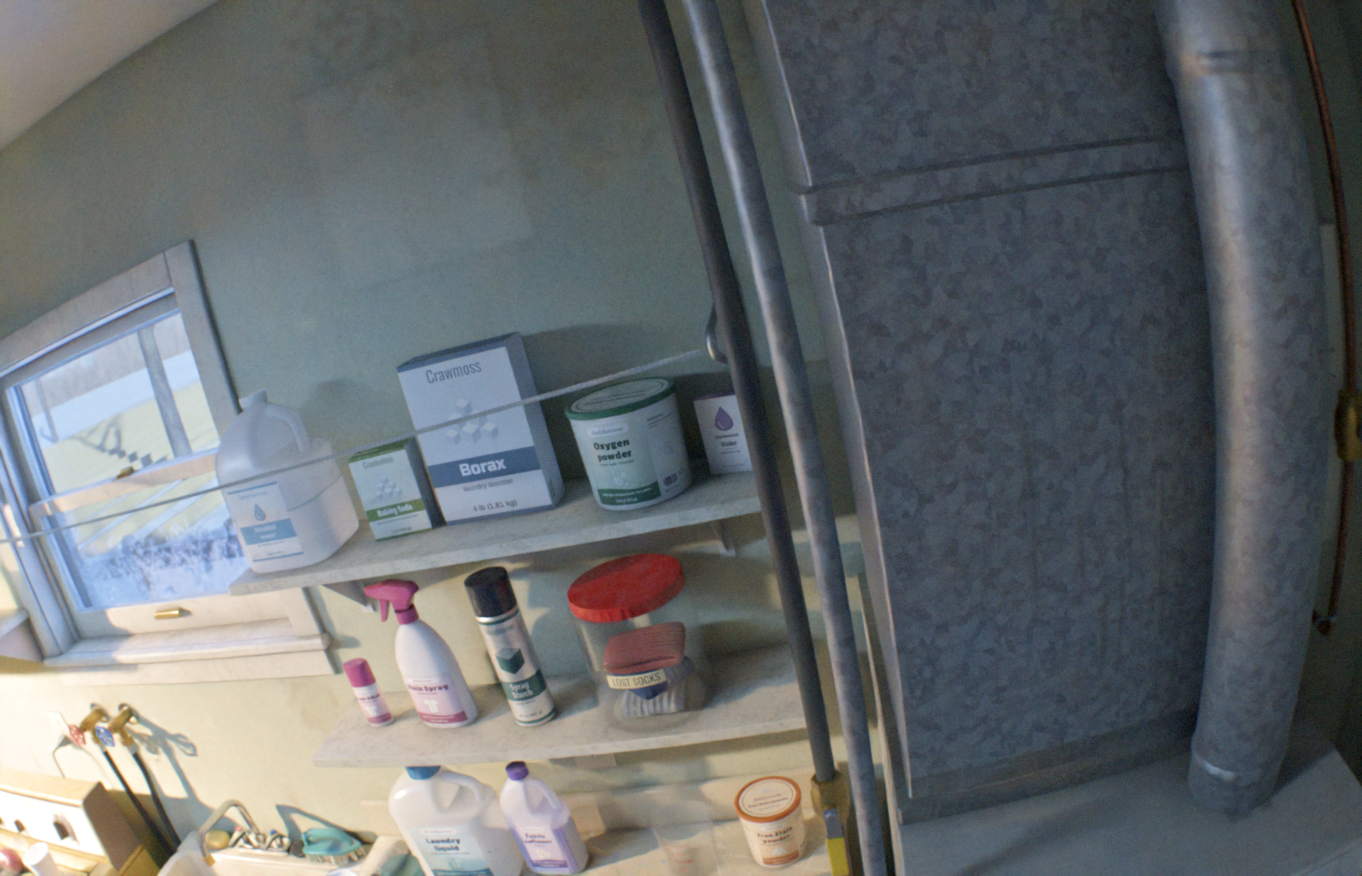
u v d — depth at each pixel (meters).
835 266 0.587
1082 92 0.519
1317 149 0.900
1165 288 0.554
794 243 1.072
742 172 0.448
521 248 1.116
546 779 1.406
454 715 1.223
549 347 1.156
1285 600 0.494
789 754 1.328
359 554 1.120
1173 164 0.517
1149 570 0.625
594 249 1.106
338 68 1.057
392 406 1.213
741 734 1.087
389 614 1.332
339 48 1.047
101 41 0.951
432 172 1.095
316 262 1.155
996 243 0.566
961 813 0.715
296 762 1.487
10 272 1.227
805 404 0.487
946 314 0.586
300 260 1.157
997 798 0.706
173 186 1.140
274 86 1.074
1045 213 0.553
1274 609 0.499
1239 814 0.561
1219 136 0.423
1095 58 0.507
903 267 0.581
